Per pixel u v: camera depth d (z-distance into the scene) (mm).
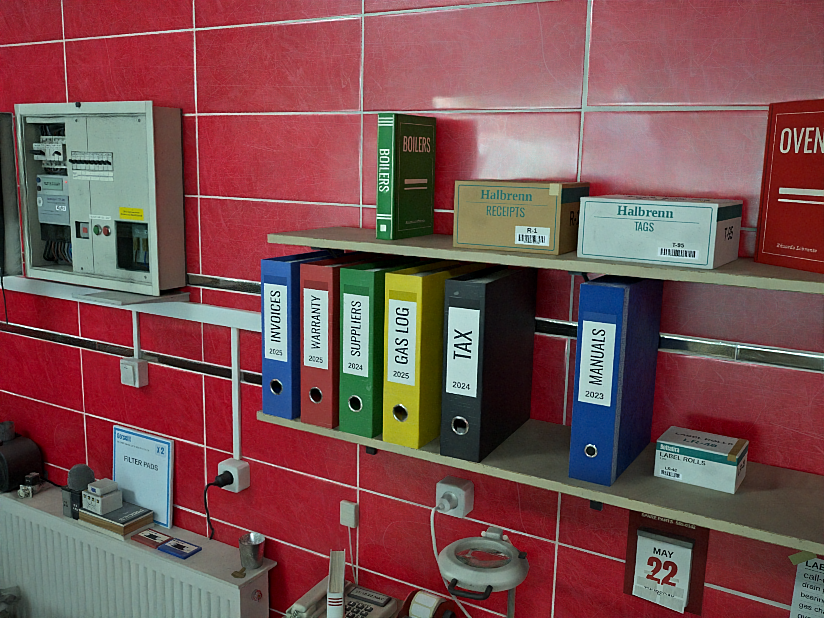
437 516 1816
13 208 2255
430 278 1435
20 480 2481
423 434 1478
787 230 1260
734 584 1493
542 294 1606
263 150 1920
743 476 1353
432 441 1507
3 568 2537
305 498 2015
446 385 1411
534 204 1371
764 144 1359
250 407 2067
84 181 2125
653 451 1480
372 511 1910
